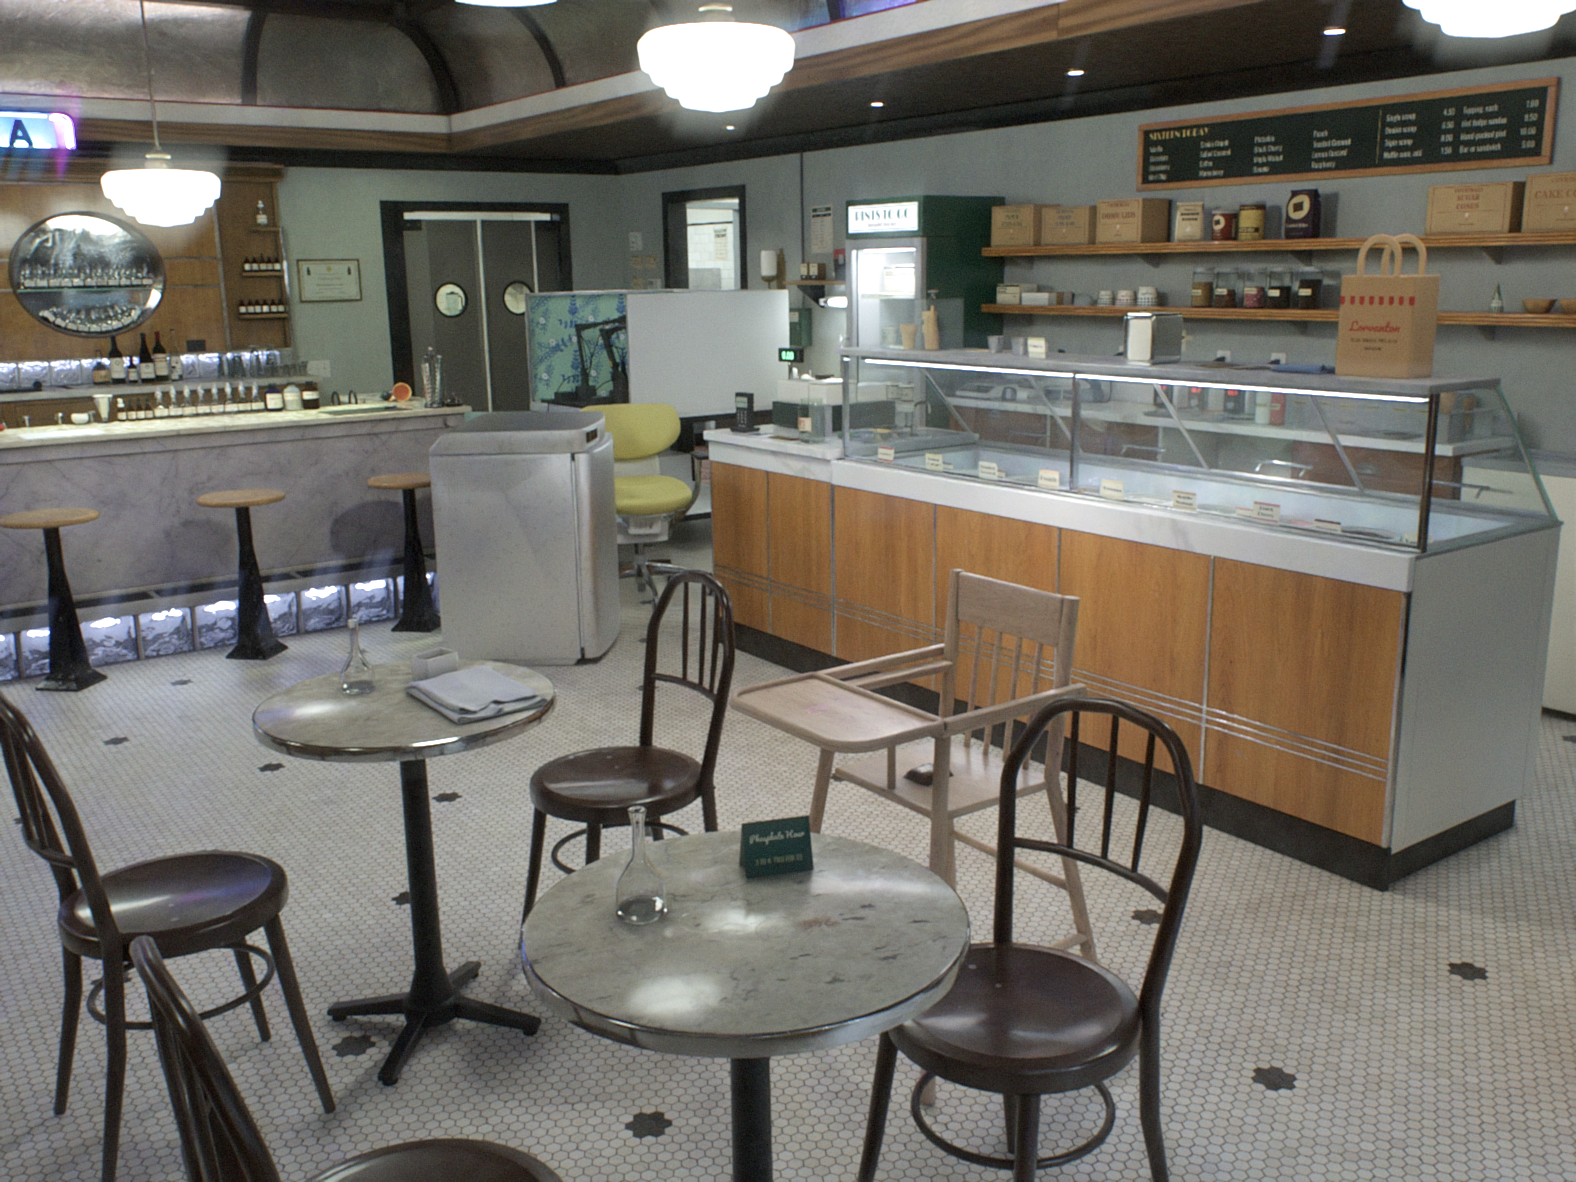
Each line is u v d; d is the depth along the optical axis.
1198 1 4.461
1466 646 3.621
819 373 8.756
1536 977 3.159
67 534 5.883
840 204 8.350
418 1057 2.911
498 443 5.549
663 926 1.858
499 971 3.263
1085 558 4.252
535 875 3.316
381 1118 2.704
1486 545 3.592
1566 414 5.126
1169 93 6.266
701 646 3.279
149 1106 2.755
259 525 6.337
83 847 2.344
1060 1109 2.697
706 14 4.173
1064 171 6.902
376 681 2.991
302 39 8.505
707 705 5.214
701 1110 2.712
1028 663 4.515
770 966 1.748
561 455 5.547
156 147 6.042
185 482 6.121
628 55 7.433
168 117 8.275
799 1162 2.550
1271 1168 2.512
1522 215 5.005
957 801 2.779
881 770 2.956
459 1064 2.883
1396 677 3.463
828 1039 1.616
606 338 7.887
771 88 6.346
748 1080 1.911
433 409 6.680
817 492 5.319
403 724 2.705
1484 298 5.309
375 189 9.378
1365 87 5.574
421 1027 2.930
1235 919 3.459
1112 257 6.735
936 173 7.642
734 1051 1.599
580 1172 2.532
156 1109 2.745
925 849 3.902
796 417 5.879
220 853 2.809
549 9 7.673
